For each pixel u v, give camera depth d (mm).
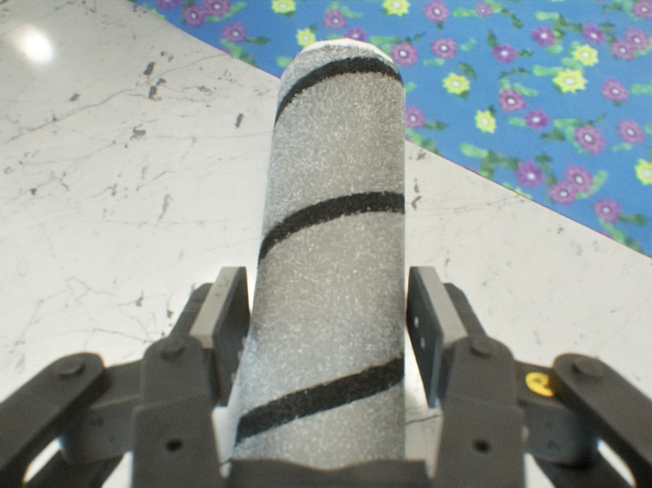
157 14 215
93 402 86
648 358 170
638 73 220
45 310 165
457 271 179
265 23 219
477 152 199
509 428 67
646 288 181
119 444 90
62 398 80
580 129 206
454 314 107
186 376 85
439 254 181
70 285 169
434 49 219
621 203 193
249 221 182
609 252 186
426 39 221
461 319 112
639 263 184
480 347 91
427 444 156
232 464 70
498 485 59
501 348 93
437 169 196
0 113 194
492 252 183
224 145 194
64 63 205
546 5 234
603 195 194
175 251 176
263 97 204
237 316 121
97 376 86
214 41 214
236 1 223
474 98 209
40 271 170
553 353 169
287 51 214
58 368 85
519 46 223
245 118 200
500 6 232
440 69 215
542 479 153
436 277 124
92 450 89
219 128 197
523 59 220
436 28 224
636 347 172
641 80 219
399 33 221
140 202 183
